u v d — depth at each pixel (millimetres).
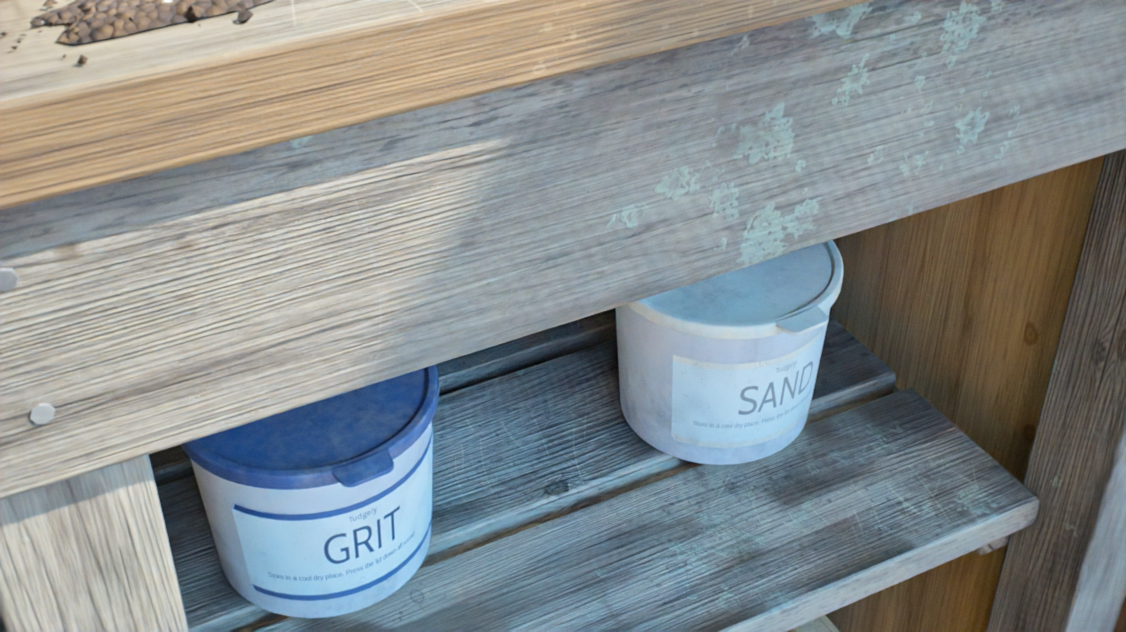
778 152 527
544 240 496
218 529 771
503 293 500
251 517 739
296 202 441
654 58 477
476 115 455
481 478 878
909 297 997
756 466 886
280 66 396
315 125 411
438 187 463
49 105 371
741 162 521
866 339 1059
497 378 959
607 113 480
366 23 404
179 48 391
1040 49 566
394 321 483
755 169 526
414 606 793
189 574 814
